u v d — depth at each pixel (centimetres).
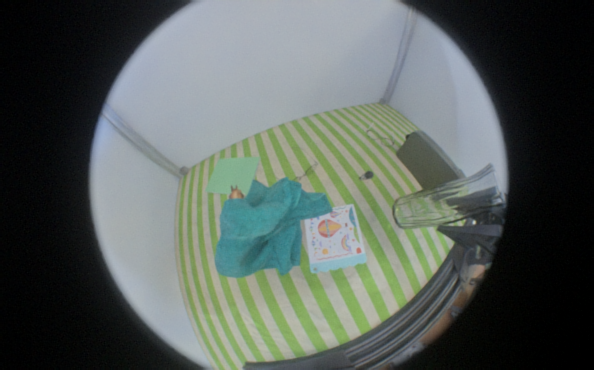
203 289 22.6
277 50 26.5
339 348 12.0
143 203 22.4
